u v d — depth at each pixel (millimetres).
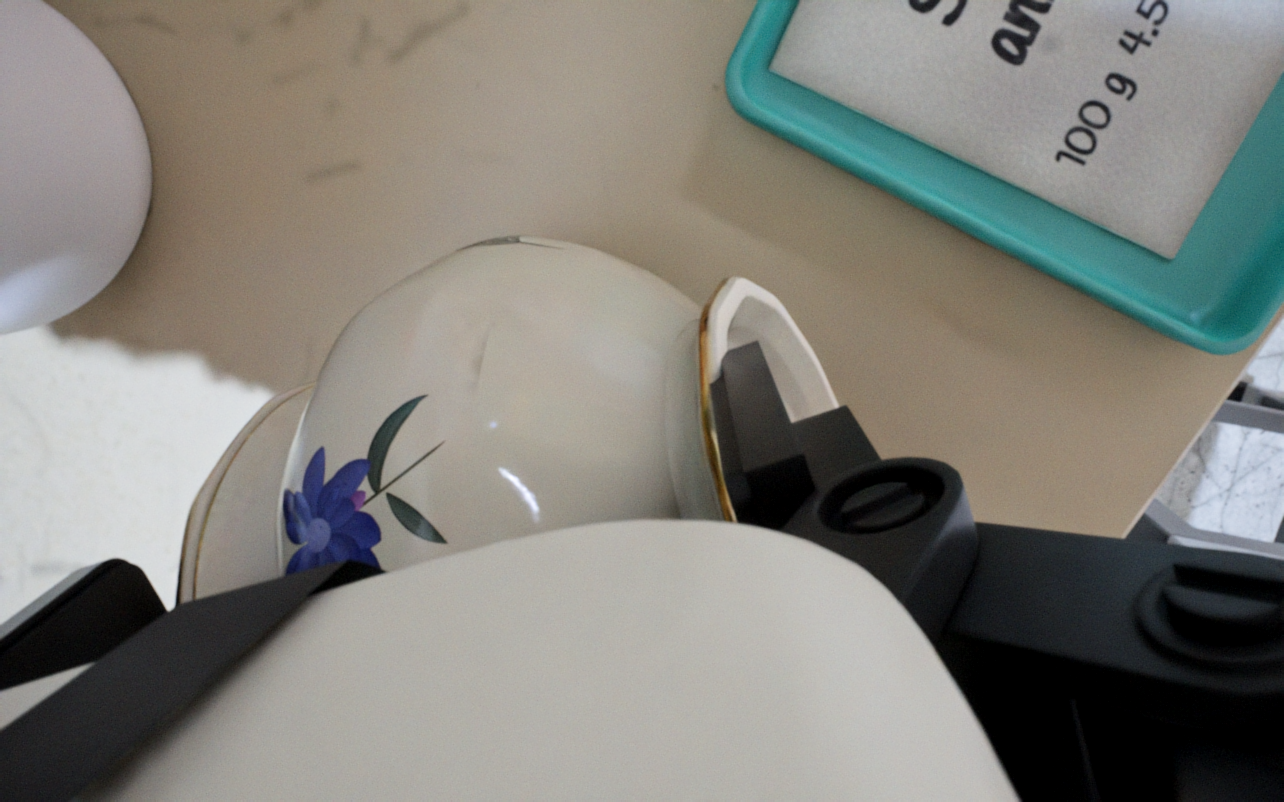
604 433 94
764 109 150
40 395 189
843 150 151
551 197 172
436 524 84
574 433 92
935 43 155
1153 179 157
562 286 108
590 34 164
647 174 169
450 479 85
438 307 100
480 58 167
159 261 180
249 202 176
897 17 154
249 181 175
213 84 171
